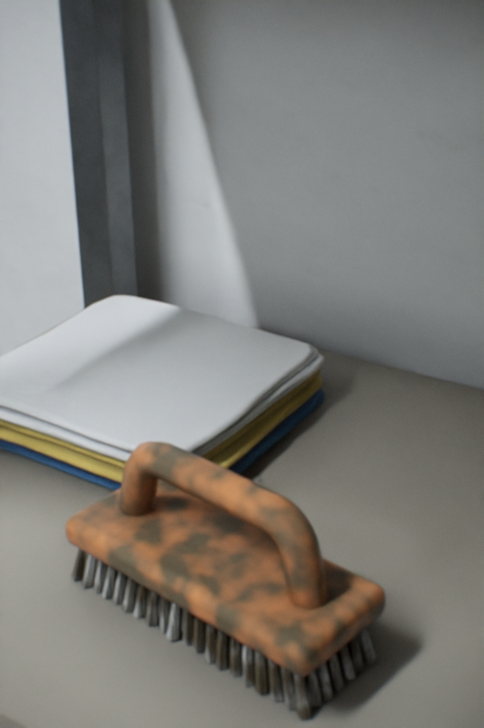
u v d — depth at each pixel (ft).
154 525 1.767
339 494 2.064
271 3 2.411
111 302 2.557
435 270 2.451
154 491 1.783
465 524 1.974
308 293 2.650
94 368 2.266
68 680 1.644
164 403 2.132
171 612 1.702
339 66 2.384
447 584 1.827
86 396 2.162
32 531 1.976
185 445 1.994
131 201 2.824
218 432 2.043
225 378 2.219
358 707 1.587
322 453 2.191
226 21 2.485
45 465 2.168
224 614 1.591
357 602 1.596
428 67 2.282
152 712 1.585
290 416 2.284
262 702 1.599
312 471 2.134
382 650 1.691
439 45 2.253
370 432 2.259
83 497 2.068
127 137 2.654
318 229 2.567
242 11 2.455
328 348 2.681
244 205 2.649
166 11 2.556
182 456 1.683
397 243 2.474
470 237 2.378
